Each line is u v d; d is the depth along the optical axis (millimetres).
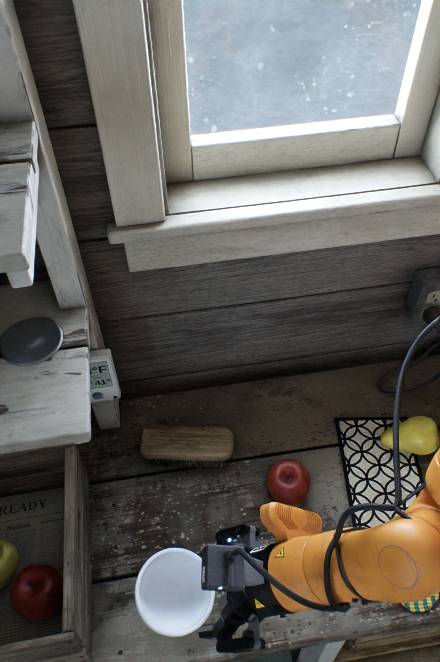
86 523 911
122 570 903
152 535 937
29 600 807
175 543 928
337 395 1106
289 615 858
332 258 958
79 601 783
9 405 709
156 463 1019
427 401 1095
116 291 934
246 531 727
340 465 1012
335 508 962
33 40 634
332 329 1101
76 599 765
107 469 1013
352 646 1197
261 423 1069
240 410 1088
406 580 513
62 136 720
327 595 579
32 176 551
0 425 691
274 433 1055
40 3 609
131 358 1069
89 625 831
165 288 947
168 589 785
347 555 570
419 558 508
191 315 1007
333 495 977
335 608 587
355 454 1022
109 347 1036
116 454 1032
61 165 750
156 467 1014
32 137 582
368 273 1000
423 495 577
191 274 932
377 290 1038
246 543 728
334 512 958
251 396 1108
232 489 986
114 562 911
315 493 979
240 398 1105
